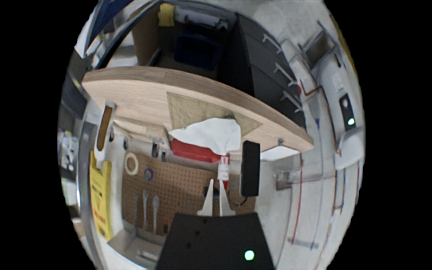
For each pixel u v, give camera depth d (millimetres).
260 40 435
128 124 348
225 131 310
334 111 289
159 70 187
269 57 405
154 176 590
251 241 67
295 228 639
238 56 442
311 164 718
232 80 492
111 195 447
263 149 470
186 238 74
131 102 238
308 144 326
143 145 625
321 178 521
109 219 359
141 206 512
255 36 429
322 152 547
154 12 447
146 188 554
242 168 365
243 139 389
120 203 467
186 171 660
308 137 325
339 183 274
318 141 652
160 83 182
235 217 96
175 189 613
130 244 331
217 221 94
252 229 78
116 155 534
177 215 98
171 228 81
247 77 339
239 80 407
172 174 629
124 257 200
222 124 284
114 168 507
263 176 844
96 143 173
